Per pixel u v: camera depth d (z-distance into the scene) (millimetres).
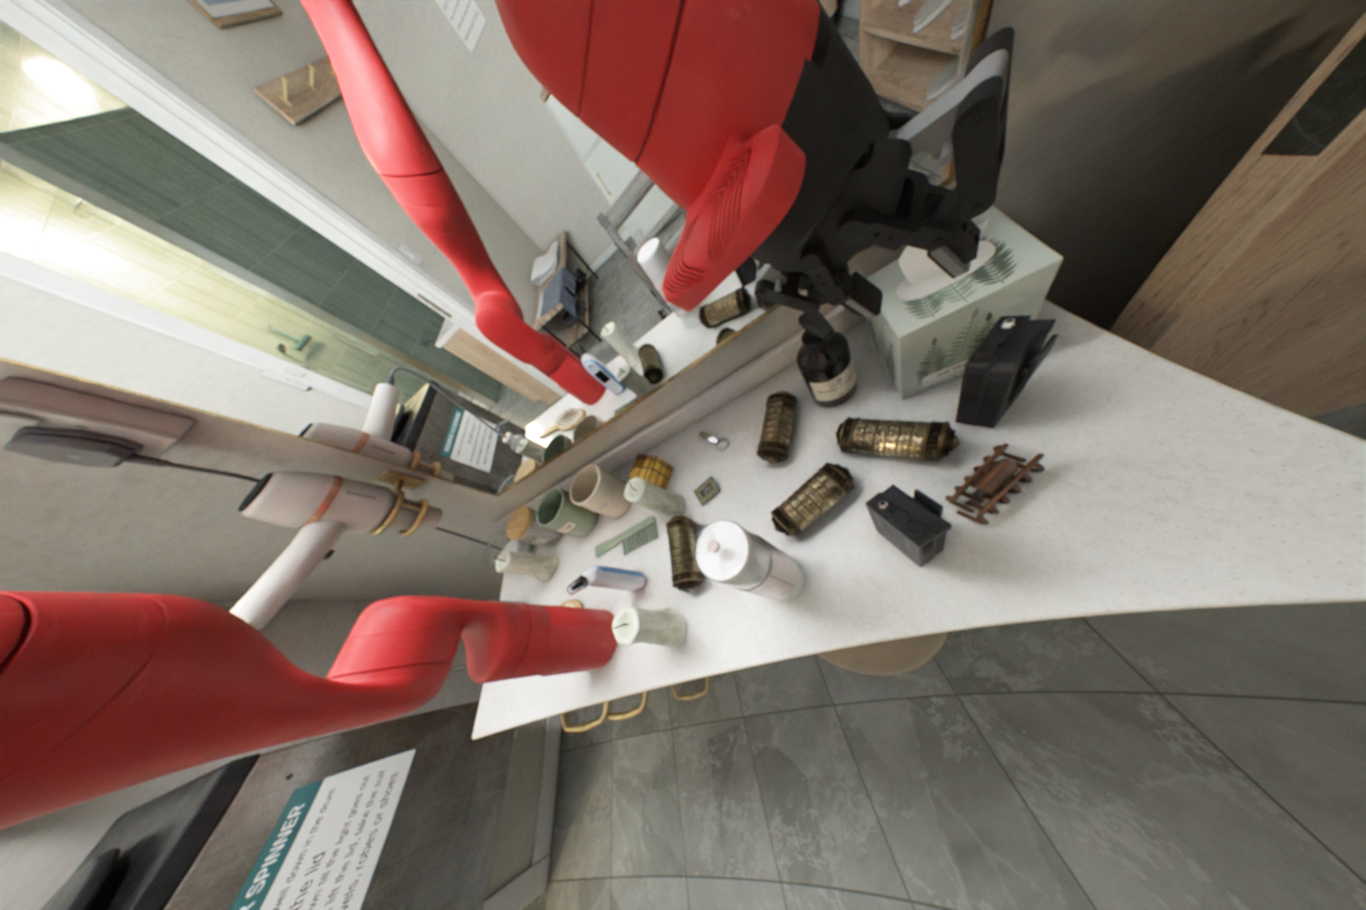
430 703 1174
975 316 351
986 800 793
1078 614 309
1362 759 670
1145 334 406
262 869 670
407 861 780
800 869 907
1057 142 421
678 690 1239
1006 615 327
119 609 204
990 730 818
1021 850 758
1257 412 315
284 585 501
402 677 331
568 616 501
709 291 175
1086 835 733
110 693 194
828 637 392
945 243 205
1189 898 684
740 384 600
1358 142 278
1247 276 353
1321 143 283
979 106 150
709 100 138
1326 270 374
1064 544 327
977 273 346
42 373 458
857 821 878
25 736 181
